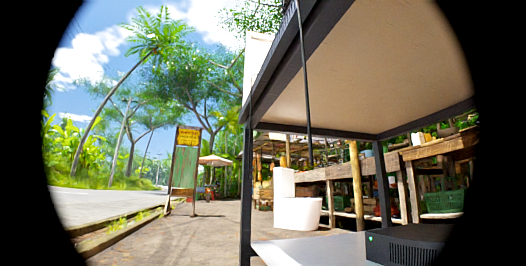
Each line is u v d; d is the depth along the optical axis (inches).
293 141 238.96
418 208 53.75
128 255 45.25
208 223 106.59
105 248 47.37
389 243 21.04
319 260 25.09
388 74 23.97
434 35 16.60
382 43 18.74
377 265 21.51
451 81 24.04
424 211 68.01
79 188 347.06
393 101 31.35
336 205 110.36
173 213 141.89
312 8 15.16
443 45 17.65
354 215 82.41
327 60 21.97
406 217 57.02
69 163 428.42
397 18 15.49
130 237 63.29
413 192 55.80
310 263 24.09
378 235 22.87
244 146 39.31
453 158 66.67
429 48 18.53
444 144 47.45
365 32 17.53
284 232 86.74
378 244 22.59
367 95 29.73
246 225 34.87
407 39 17.78
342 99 31.33
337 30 17.57
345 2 12.76
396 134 43.88
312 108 34.97
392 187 136.77
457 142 43.70
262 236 78.60
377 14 15.38
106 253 43.52
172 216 125.88
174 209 170.34
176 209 171.39
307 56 18.74
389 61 21.43
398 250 19.65
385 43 18.69
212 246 61.80
